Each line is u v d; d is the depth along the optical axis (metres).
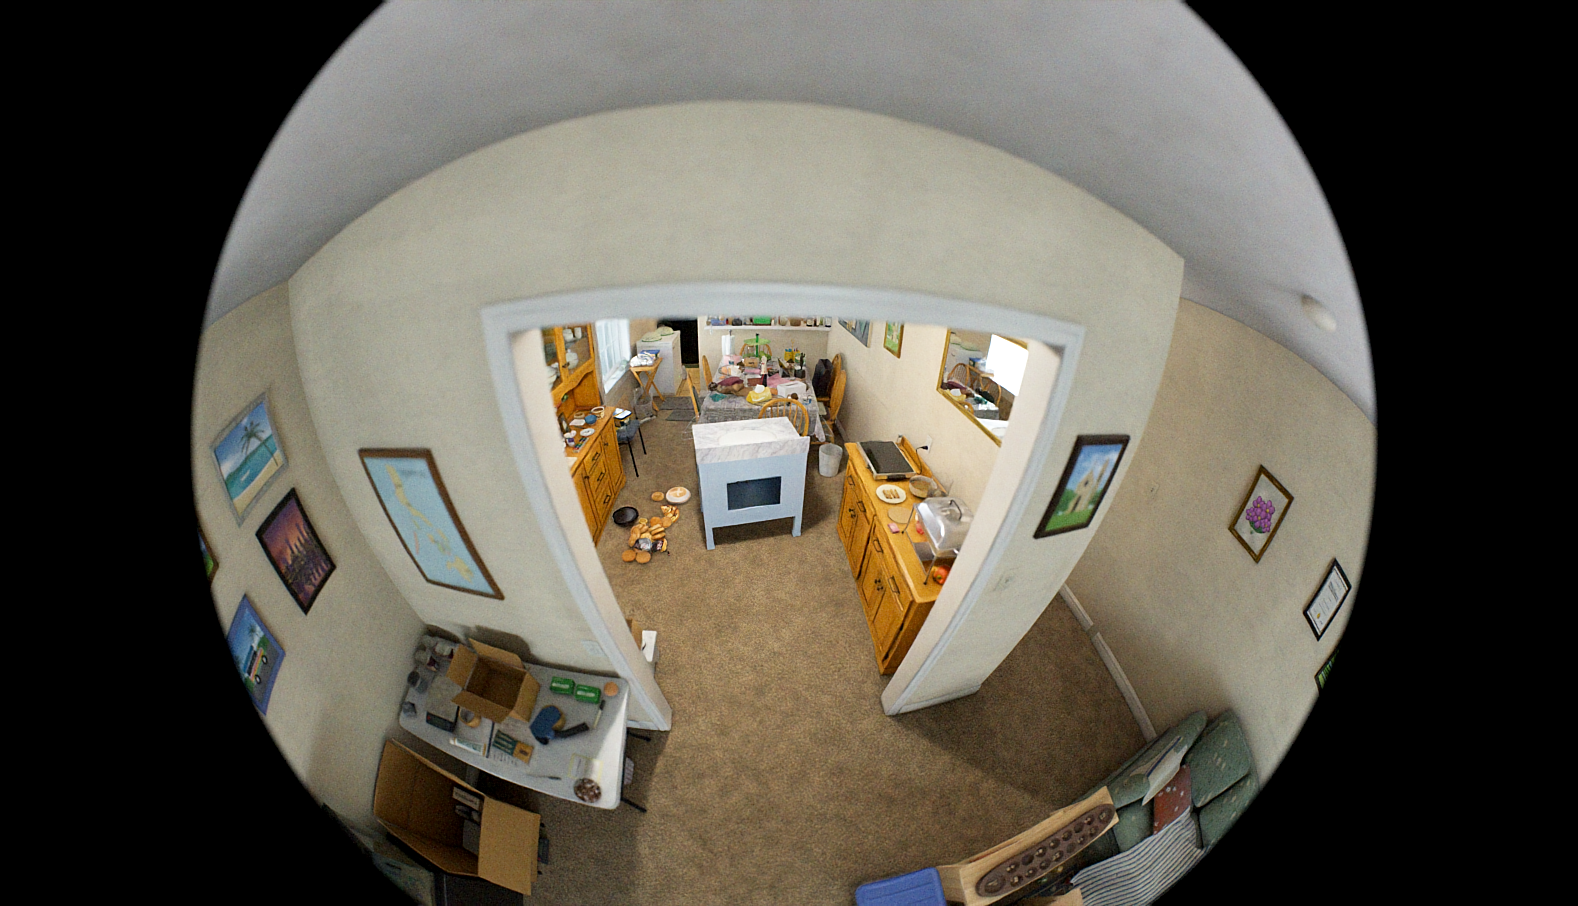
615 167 0.468
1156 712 1.028
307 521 0.455
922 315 0.641
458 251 0.474
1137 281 0.624
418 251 0.444
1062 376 0.732
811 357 5.439
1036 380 0.810
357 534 0.740
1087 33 0.084
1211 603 0.925
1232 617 0.724
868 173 0.518
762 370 3.741
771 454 2.578
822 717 1.690
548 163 0.438
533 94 0.268
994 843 0.828
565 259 0.533
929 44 0.213
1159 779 0.467
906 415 2.751
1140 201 0.402
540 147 0.418
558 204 0.481
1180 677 0.963
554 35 0.154
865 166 0.511
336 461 0.615
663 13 0.171
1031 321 0.655
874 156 0.502
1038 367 0.799
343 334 0.457
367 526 0.757
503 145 0.394
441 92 0.148
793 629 2.242
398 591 0.927
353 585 0.652
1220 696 0.562
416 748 0.614
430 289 0.492
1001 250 0.593
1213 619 0.870
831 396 4.225
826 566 2.755
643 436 4.418
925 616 1.635
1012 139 0.415
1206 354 1.092
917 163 0.509
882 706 1.737
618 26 0.177
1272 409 0.622
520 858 0.437
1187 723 0.642
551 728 0.874
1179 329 1.277
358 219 0.334
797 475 2.729
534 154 0.422
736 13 0.188
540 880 0.489
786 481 2.727
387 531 0.775
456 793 0.623
